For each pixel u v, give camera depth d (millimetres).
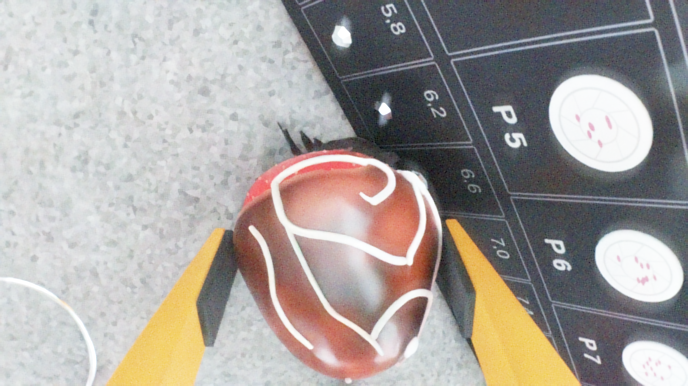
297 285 105
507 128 106
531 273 129
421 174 135
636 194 93
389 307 105
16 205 121
